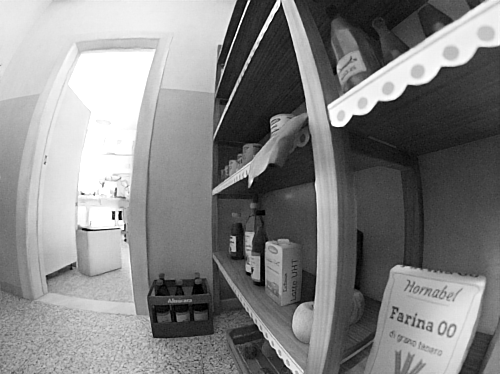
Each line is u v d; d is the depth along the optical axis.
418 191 0.252
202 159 1.110
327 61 0.205
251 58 0.450
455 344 0.055
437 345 0.070
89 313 0.722
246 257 0.626
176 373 0.465
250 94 0.635
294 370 0.195
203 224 1.062
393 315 0.126
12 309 0.418
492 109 0.072
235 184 0.677
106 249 1.463
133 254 0.901
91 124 4.060
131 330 0.687
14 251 0.610
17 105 0.687
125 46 1.093
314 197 0.623
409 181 0.269
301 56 0.221
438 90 0.089
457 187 0.189
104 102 3.219
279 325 0.306
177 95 1.109
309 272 0.614
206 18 1.276
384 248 0.342
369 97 0.128
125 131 4.707
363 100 0.135
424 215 0.255
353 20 0.275
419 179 0.260
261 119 0.837
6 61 0.585
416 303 0.109
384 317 0.135
